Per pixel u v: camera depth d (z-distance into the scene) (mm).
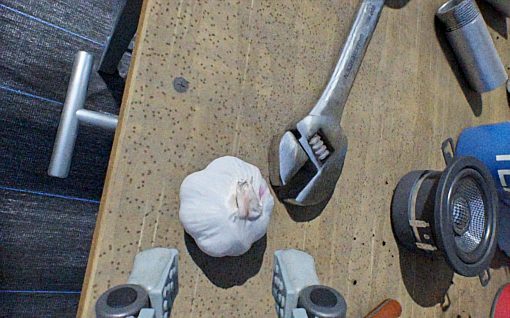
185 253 175
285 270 100
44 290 845
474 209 268
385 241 267
